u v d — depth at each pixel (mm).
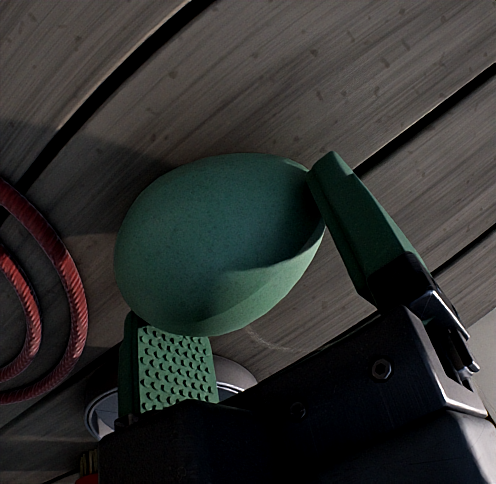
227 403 76
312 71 130
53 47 108
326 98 137
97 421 222
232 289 105
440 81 138
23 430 245
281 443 63
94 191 143
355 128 146
